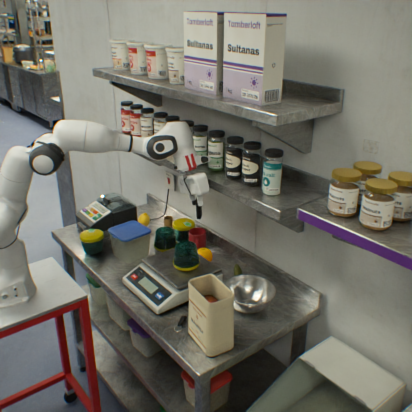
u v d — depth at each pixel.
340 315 1.710
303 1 1.502
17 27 8.334
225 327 1.490
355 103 1.441
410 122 1.315
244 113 1.412
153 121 2.122
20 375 2.645
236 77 1.474
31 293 1.861
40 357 2.778
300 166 1.687
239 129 1.905
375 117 1.398
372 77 1.374
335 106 1.457
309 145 1.612
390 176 1.227
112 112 2.784
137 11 2.297
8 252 1.753
